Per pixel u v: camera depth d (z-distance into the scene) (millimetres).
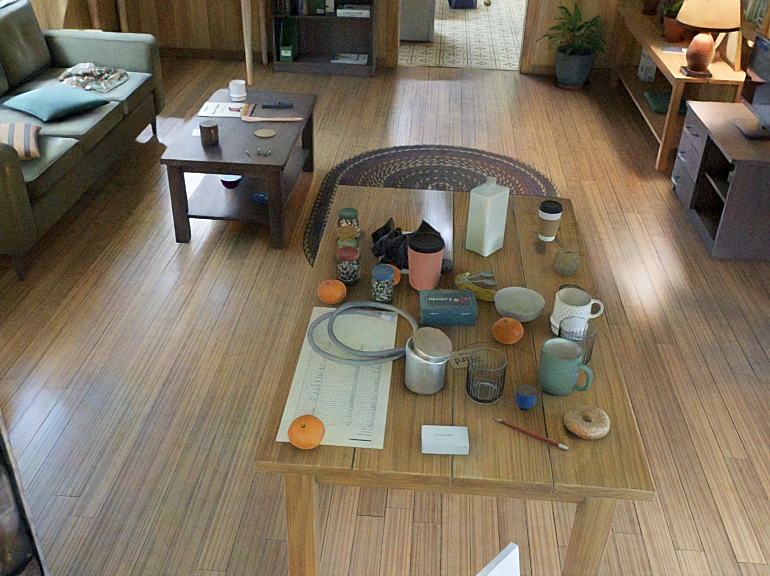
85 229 3786
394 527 2280
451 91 5760
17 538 1782
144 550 2187
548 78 6102
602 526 1549
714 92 4996
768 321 3262
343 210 2174
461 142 4896
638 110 5512
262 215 3652
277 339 3058
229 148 3574
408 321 1868
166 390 2778
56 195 3523
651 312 3296
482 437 1532
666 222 4020
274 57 5974
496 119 5273
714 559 2214
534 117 5327
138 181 4271
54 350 2959
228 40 6229
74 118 3832
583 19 5940
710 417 2734
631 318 3252
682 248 3786
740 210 3575
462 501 2373
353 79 5944
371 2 5963
